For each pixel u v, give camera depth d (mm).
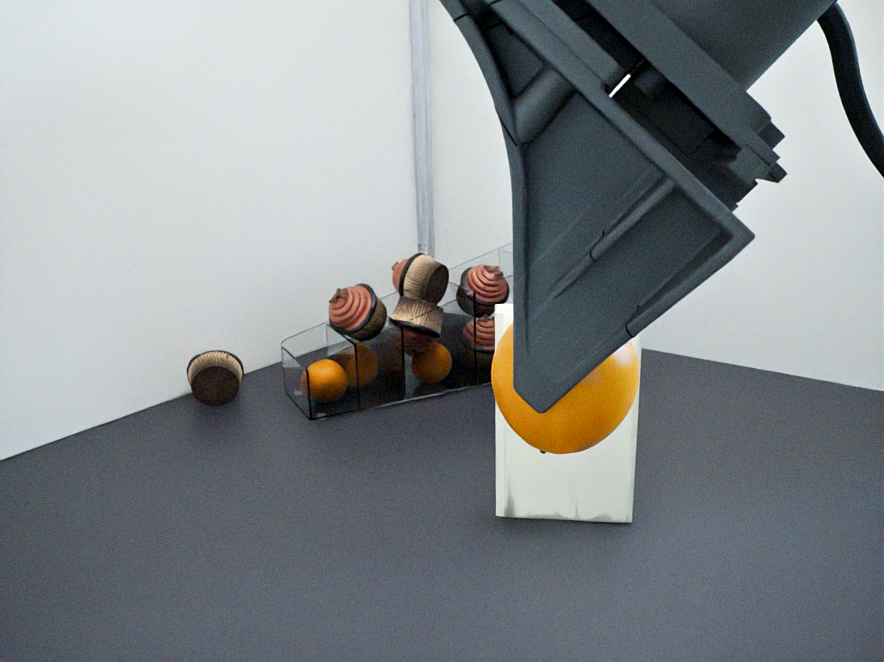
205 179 917
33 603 551
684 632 504
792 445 767
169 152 874
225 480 725
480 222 1190
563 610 529
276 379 989
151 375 902
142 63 832
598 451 618
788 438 782
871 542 599
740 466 726
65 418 827
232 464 757
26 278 771
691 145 225
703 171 225
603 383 234
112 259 840
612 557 588
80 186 799
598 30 217
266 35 954
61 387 818
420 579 567
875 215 859
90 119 797
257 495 696
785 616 517
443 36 1147
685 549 596
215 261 947
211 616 532
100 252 828
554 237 214
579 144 205
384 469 739
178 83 869
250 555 603
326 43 1032
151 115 849
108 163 819
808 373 946
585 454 621
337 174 1087
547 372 226
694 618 517
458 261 1235
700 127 223
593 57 183
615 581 559
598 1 194
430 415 863
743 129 195
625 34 194
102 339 846
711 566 574
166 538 630
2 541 632
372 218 1158
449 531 629
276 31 965
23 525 655
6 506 688
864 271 880
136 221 855
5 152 737
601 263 213
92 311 832
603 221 210
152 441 814
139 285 871
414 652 492
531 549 601
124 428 849
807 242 910
